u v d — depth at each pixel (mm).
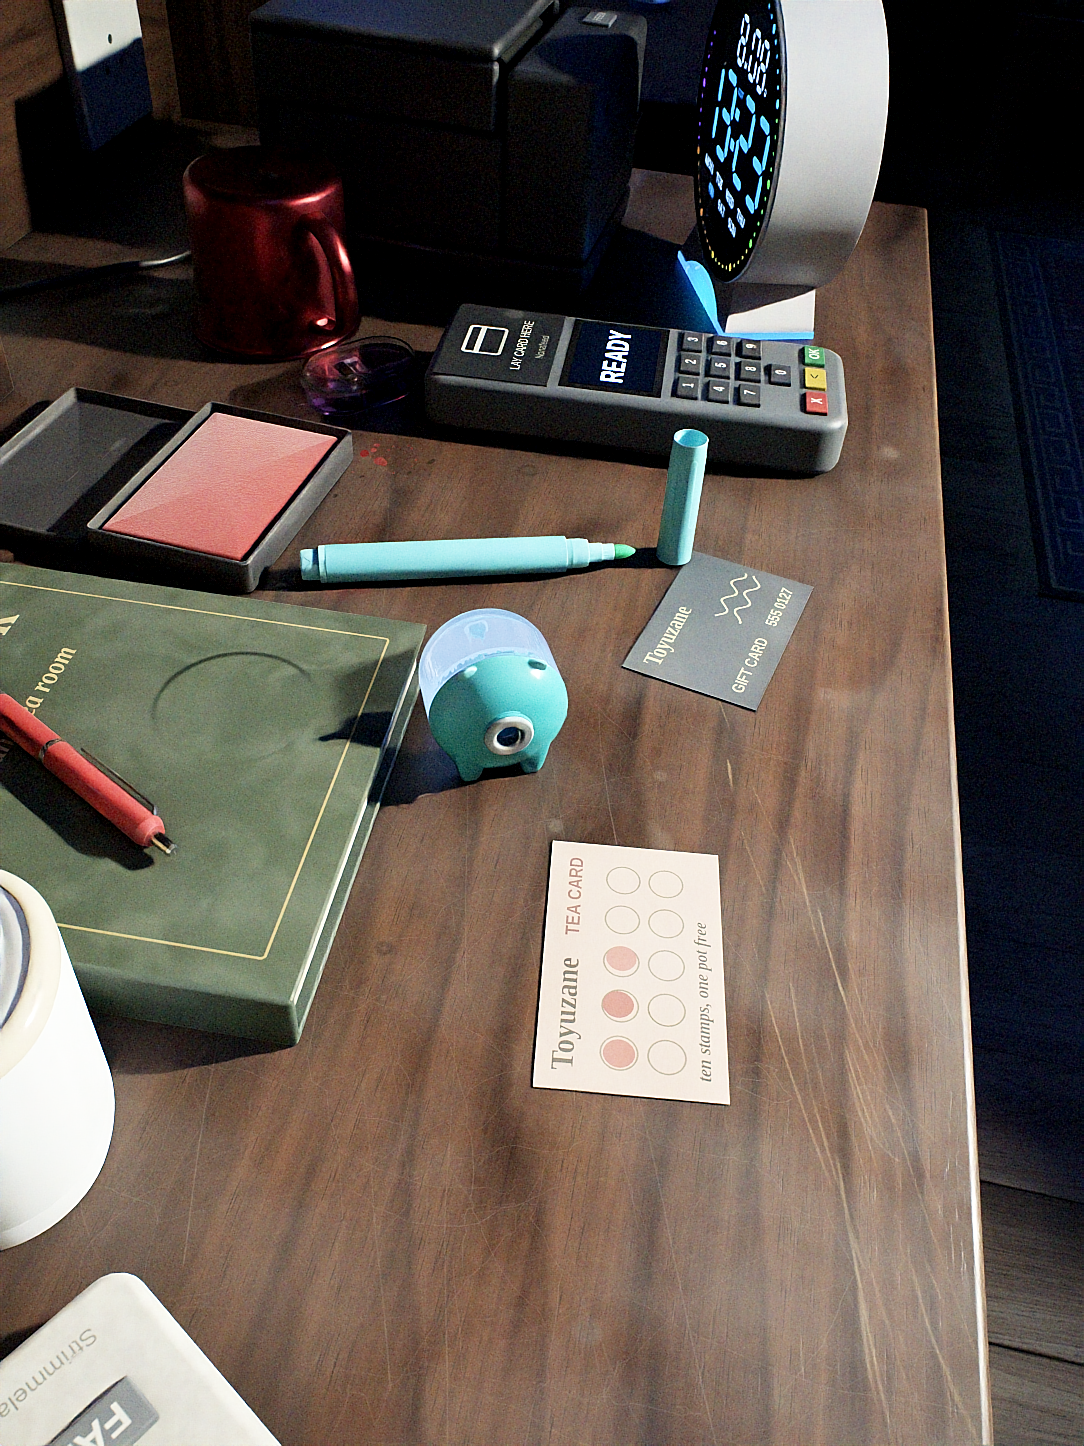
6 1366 262
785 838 410
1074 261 2801
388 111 645
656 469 573
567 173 644
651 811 416
